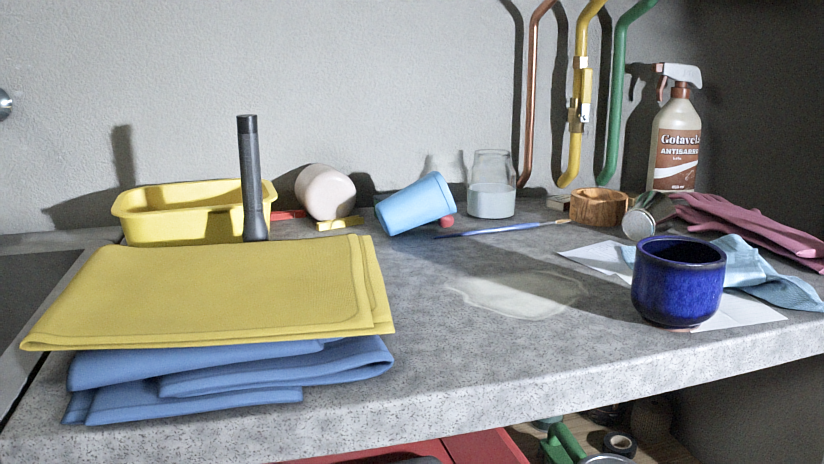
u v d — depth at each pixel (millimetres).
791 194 1226
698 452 966
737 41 1069
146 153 857
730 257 676
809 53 1127
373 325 463
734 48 1072
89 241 793
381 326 468
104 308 485
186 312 482
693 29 1036
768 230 742
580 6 966
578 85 956
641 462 967
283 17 851
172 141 862
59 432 383
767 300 596
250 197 651
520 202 1002
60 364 472
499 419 471
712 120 1107
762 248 772
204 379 432
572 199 896
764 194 1202
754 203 1201
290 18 854
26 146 804
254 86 871
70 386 416
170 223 699
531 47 928
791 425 763
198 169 885
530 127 968
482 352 510
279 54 866
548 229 855
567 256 741
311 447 432
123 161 851
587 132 1040
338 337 488
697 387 967
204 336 444
